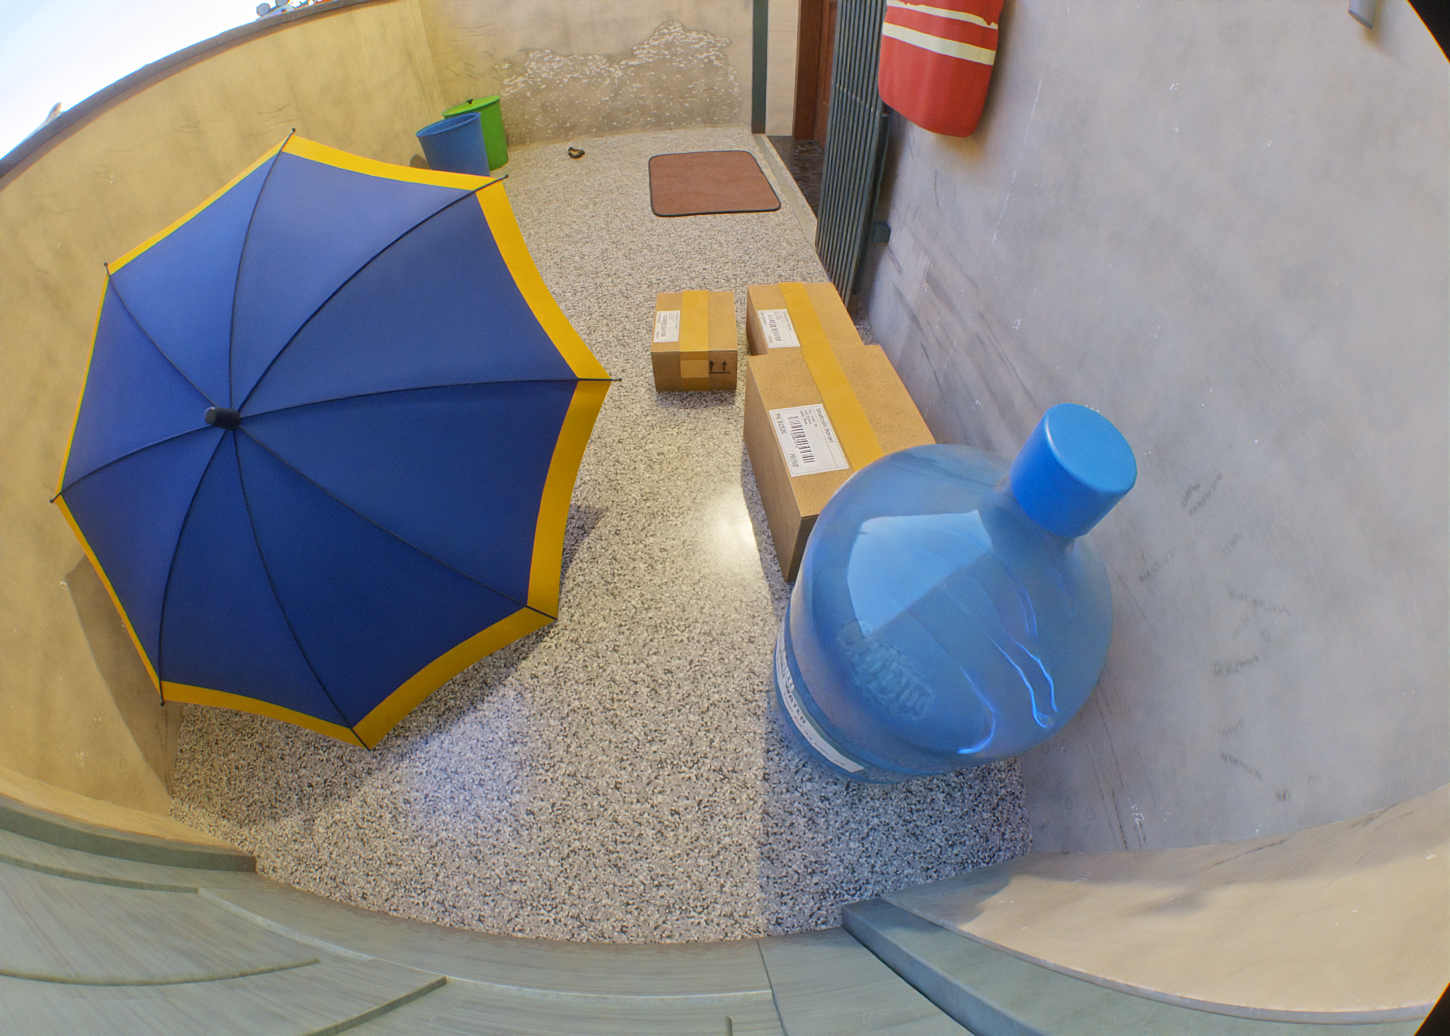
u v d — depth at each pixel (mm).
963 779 552
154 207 462
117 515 331
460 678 646
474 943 407
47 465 334
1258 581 226
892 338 917
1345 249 105
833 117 865
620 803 561
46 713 283
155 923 165
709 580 717
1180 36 150
